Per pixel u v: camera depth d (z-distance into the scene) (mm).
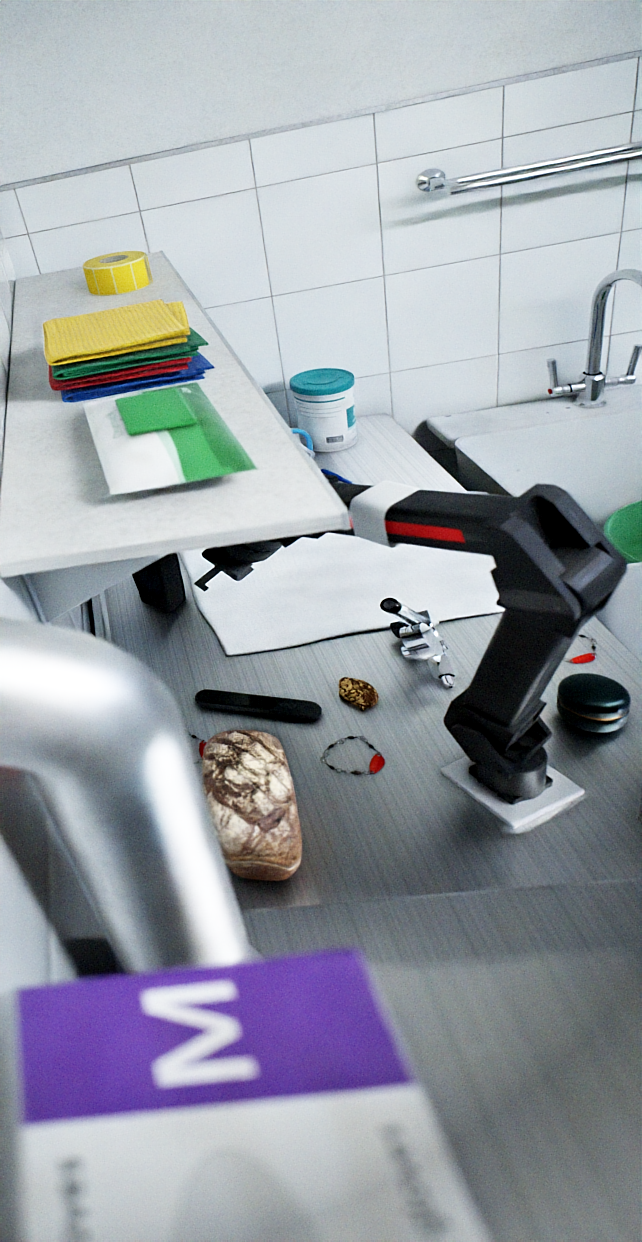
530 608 673
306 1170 242
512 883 786
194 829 460
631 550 1607
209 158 1448
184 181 1471
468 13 1316
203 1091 266
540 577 648
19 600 720
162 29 1341
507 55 1348
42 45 1360
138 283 1279
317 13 1322
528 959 332
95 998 299
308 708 1020
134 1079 273
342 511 618
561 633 681
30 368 1059
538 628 699
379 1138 246
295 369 1677
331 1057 267
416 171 1450
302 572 1280
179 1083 269
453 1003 324
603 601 690
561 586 645
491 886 788
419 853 833
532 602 668
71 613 1042
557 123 1399
